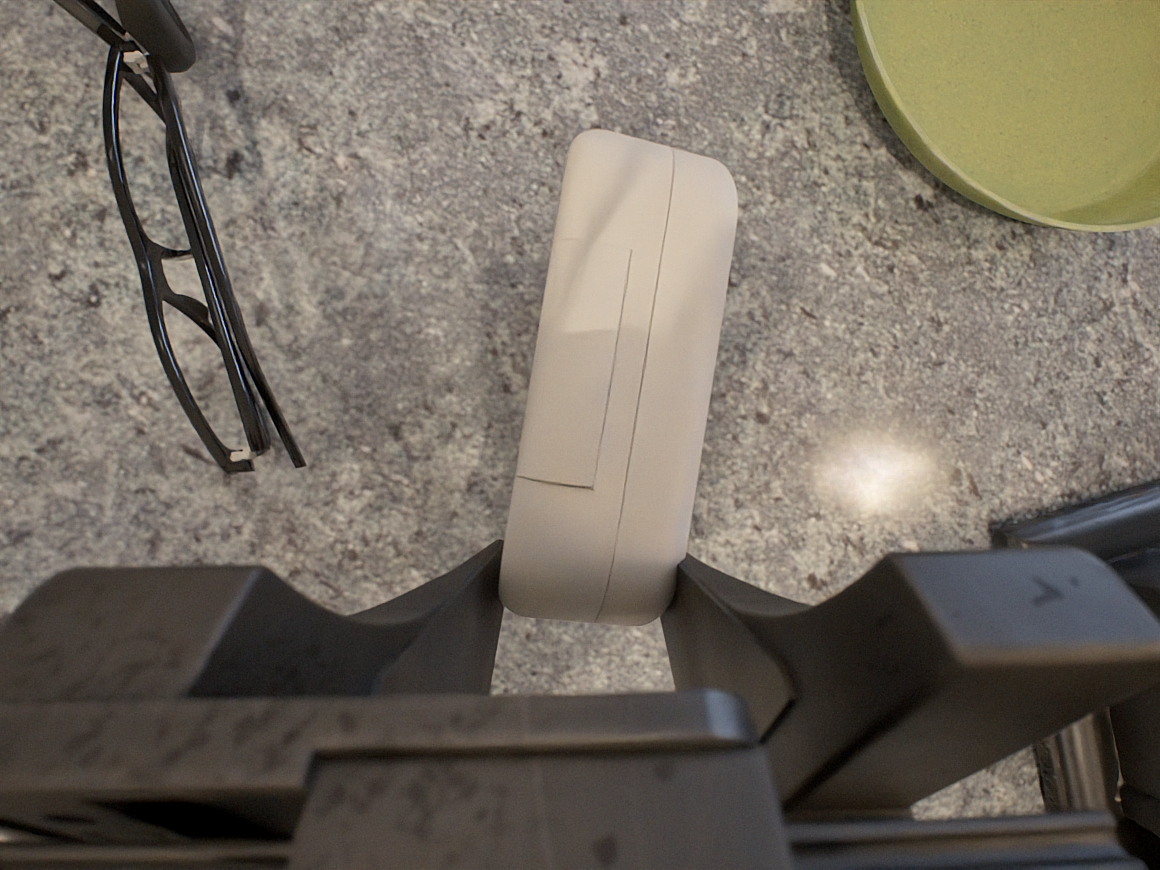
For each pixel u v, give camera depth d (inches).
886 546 8.55
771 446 8.34
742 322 8.29
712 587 3.84
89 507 7.31
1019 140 8.56
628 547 4.55
